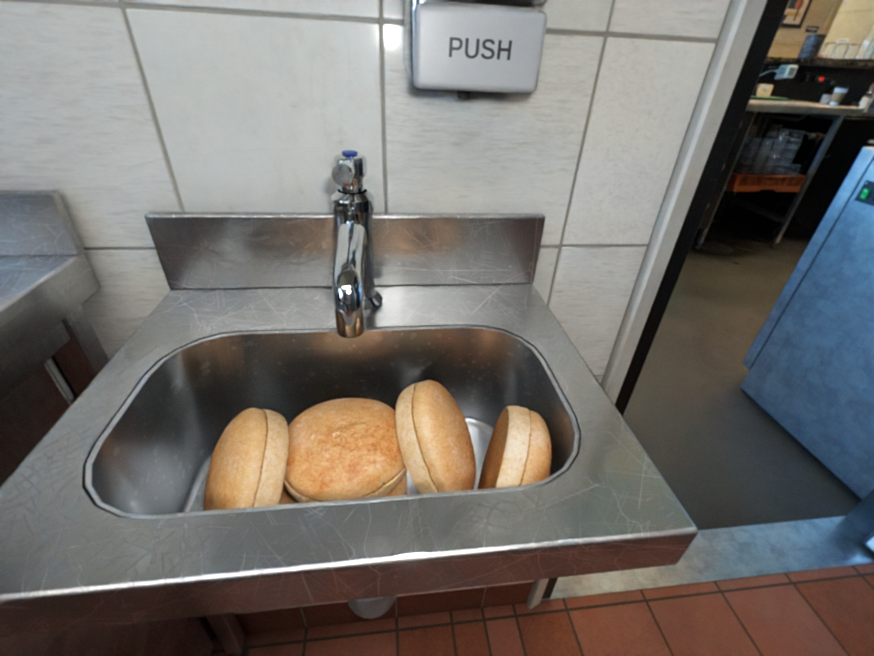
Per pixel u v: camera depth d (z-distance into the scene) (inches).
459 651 35.62
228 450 11.92
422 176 16.56
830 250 51.90
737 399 64.56
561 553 9.06
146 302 18.10
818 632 38.01
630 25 14.59
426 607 37.14
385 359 16.30
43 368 16.64
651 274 19.79
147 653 23.01
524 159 16.67
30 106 13.82
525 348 15.24
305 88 14.47
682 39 15.07
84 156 14.79
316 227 16.61
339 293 11.27
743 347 76.77
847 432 50.61
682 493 49.87
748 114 96.90
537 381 14.68
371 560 8.46
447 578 9.07
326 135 15.35
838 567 43.12
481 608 38.51
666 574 41.71
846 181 50.02
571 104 15.76
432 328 15.84
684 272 103.81
